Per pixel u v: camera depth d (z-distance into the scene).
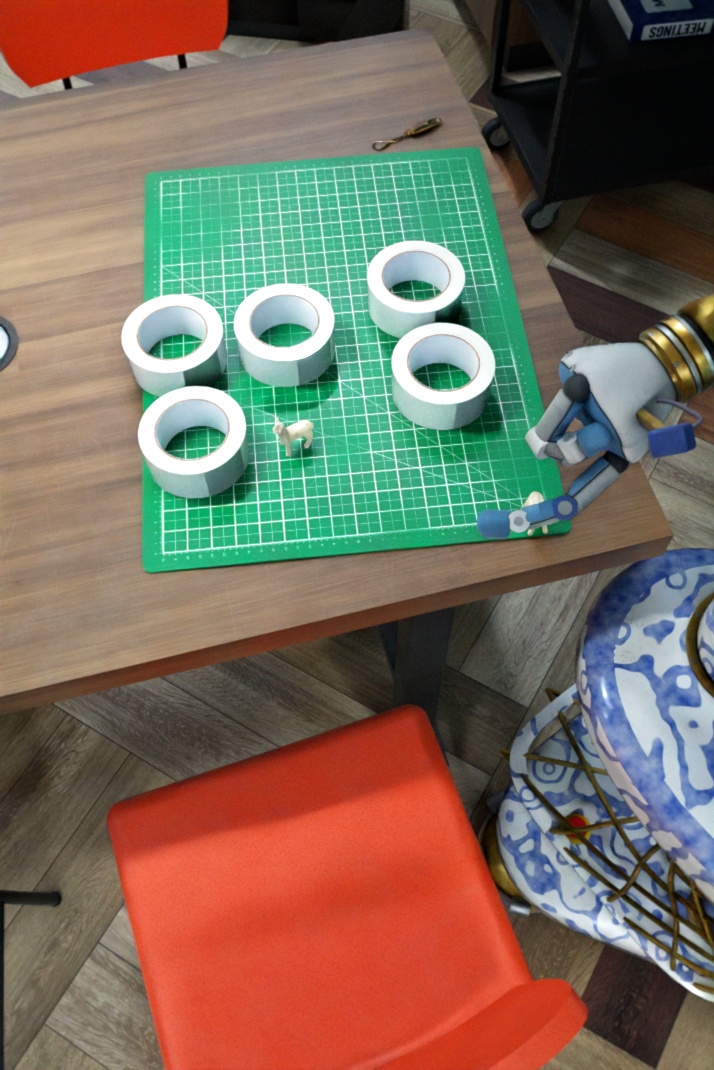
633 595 1.126
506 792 1.592
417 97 1.388
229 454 1.037
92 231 1.267
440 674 1.498
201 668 1.959
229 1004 1.072
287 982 1.083
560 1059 1.617
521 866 1.521
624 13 2.124
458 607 2.018
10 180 1.316
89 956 1.702
